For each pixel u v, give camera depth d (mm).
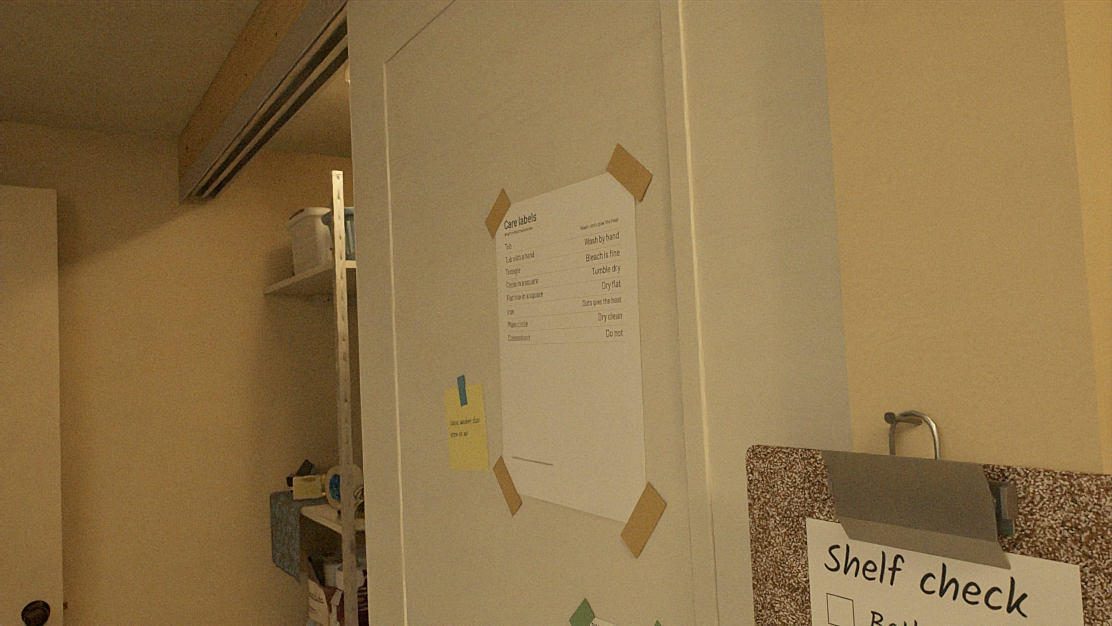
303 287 2384
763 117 491
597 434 637
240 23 1637
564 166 675
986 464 358
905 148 394
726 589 522
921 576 383
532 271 718
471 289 822
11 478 2013
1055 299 337
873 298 410
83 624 2194
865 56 412
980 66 362
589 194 643
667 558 571
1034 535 340
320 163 2673
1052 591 334
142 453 2307
